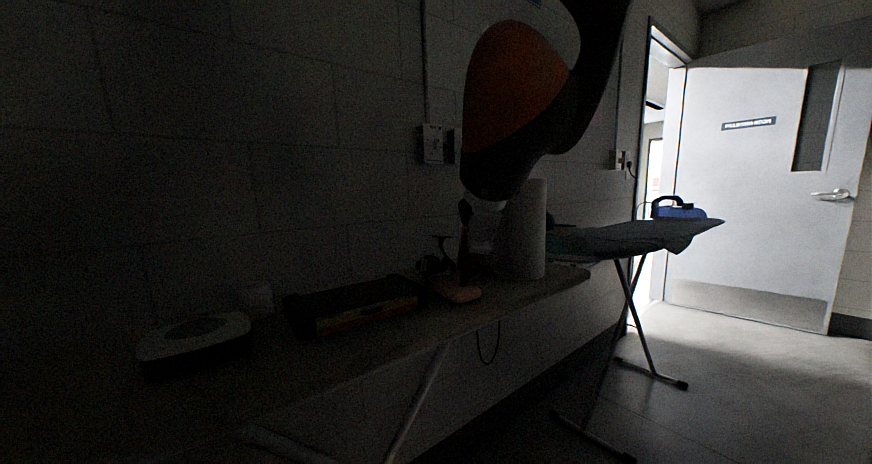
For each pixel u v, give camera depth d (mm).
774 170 2254
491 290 656
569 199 1573
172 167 611
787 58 2130
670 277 2864
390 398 1016
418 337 459
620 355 2030
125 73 556
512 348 1417
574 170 1570
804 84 2092
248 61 668
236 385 353
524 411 1547
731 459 1248
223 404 322
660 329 2374
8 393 351
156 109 587
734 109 2355
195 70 615
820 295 2185
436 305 580
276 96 708
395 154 919
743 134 2341
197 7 606
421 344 456
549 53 330
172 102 600
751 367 1858
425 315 535
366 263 902
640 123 2009
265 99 696
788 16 2196
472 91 358
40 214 515
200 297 665
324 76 768
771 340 2163
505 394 1426
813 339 2160
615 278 2068
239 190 686
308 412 847
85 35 522
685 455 1272
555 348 1669
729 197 2451
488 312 548
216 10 624
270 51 691
